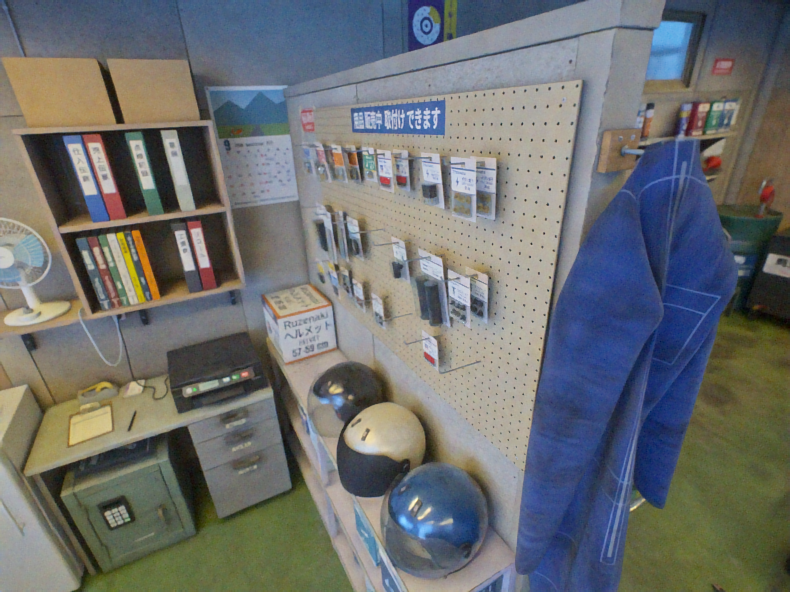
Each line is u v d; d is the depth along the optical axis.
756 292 3.581
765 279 3.503
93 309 1.623
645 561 1.791
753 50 3.441
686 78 3.208
